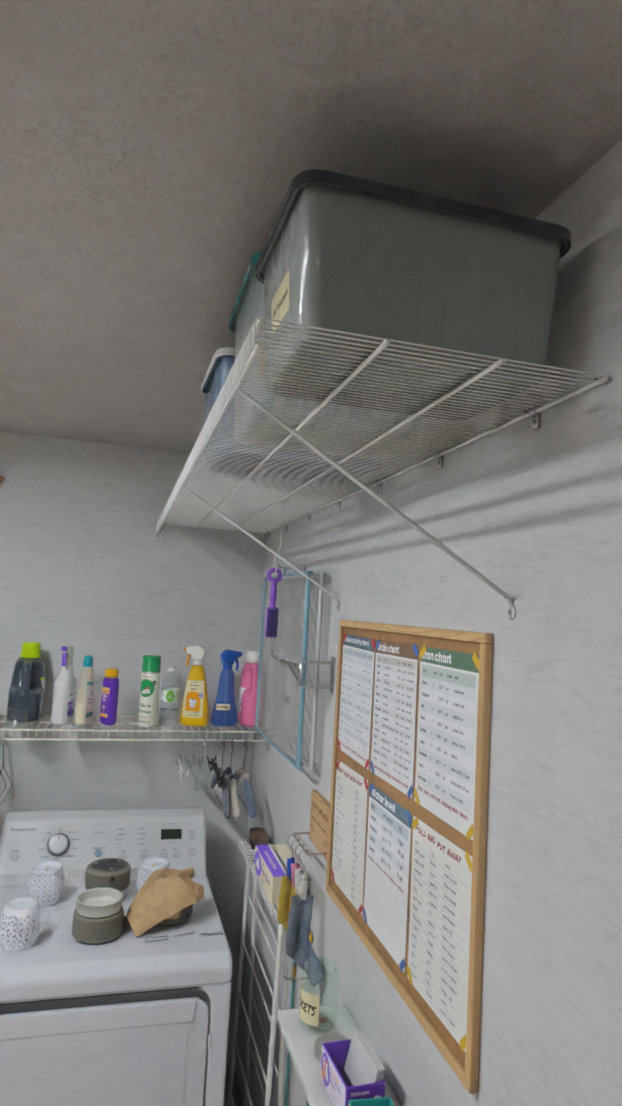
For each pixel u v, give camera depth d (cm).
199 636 270.5
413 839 123.8
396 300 80.5
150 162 94.3
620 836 75.8
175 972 177.5
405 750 130.0
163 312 142.9
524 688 95.7
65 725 255.3
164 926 196.2
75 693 240.4
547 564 92.7
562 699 87.4
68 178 98.9
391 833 133.4
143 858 233.1
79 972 172.5
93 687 239.1
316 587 201.7
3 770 248.8
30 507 257.2
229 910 266.4
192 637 269.7
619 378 81.7
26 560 255.6
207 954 182.5
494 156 89.1
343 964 156.1
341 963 157.4
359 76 77.1
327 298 78.2
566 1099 80.9
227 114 84.2
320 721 187.6
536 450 97.3
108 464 265.8
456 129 84.6
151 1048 174.4
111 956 178.1
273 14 69.7
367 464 143.3
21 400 213.9
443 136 85.9
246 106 82.7
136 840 235.3
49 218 109.7
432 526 128.4
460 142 86.8
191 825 242.3
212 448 134.4
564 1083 81.5
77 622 258.9
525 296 85.1
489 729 103.1
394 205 80.4
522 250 85.0
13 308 145.2
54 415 229.5
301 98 80.9
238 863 268.5
